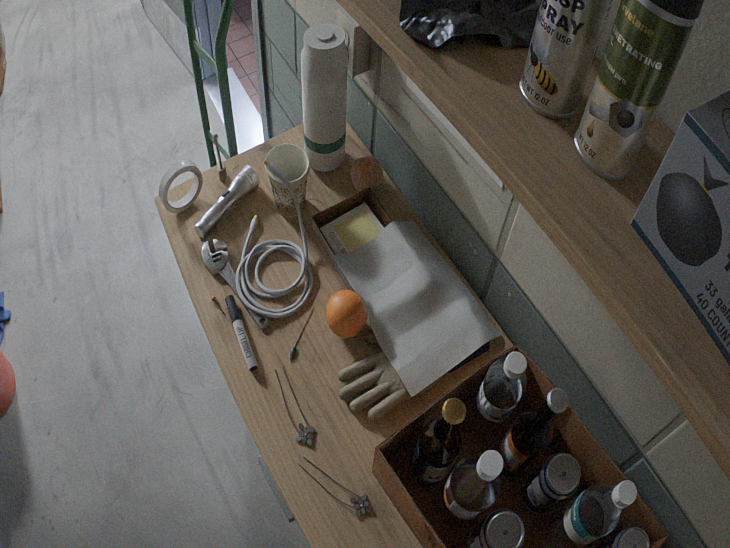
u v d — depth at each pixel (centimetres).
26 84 256.9
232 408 173.2
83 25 291.3
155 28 289.2
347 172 114.0
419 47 53.8
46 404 160.4
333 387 87.9
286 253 101.4
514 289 91.7
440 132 93.9
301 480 78.5
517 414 87.6
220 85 112.8
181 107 251.1
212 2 236.3
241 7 304.3
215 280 96.5
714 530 63.1
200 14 236.3
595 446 74.2
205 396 174.1
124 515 145.3
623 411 76.1
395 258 100.2
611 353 74.5
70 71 264.2
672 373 35.9
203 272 97.1
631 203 44.9
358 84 114.6
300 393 86.6
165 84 260.3
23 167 221.0
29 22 295.8
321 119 101.4
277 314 93.0
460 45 54.8
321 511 76.1
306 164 101.8
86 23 292.6
